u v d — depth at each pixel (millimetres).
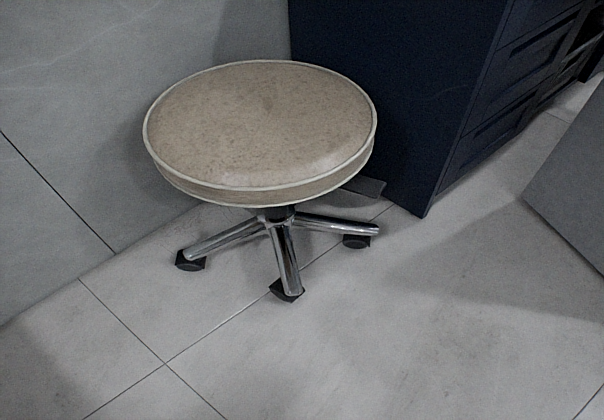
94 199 884
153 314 974
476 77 675
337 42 823
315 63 914
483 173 1183
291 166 624
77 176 813
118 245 1041
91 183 848
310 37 862
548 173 994
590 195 915
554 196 1012
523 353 907
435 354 912
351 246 1044
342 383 883
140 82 755
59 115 696
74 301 993
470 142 892
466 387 871
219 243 966
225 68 752
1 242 798
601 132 815
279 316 968
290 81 718
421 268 1028
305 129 655
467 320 953
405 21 683
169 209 1073
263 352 923
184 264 992
